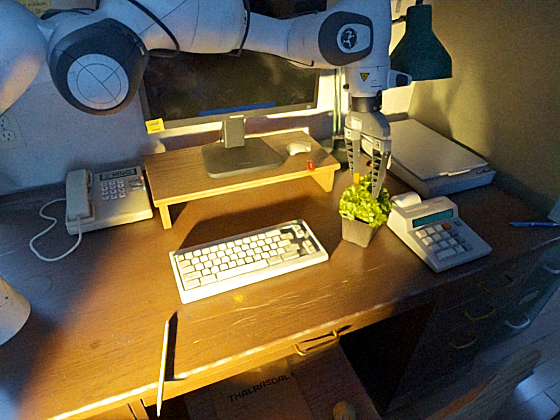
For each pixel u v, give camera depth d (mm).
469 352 1235
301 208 971
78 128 996
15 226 882
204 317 682
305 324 675
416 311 968
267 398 832
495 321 1153
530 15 900
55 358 605
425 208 882
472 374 1372
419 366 1110
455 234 844
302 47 637
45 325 657
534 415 1248
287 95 930
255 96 897
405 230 850
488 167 1087
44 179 1038
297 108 964
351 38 595
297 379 880
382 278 773
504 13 961
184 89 820
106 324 663
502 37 982
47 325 657
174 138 1123
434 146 1162
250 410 814
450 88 1187
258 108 919
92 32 409
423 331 958
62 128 979
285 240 826
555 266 1230
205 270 747
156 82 787
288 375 884
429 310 916
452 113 1202
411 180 1051
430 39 733
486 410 393
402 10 1171
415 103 1352
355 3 605
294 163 976
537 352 456
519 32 936
